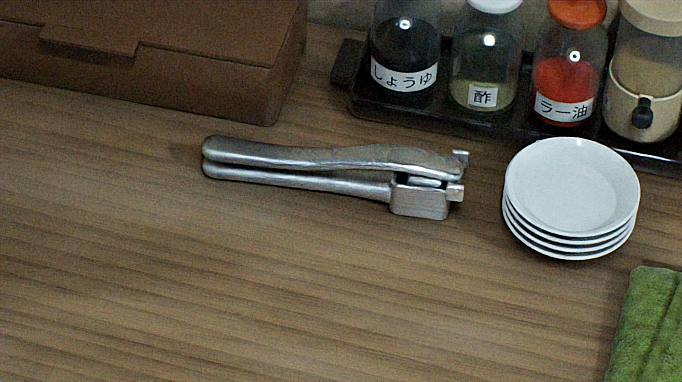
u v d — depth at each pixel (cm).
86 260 112.3
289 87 124.1
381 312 110.0
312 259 112.9
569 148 115.2
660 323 107.8
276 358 107.3
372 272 112.3
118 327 108.6
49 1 120.2
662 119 118.4
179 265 112.2
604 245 110.8
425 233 114.8
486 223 115.6
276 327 109.0
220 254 113.0
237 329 108.7
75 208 115.4
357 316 109.8
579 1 114.5
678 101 117.9
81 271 111.6
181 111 122.1
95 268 111.9
